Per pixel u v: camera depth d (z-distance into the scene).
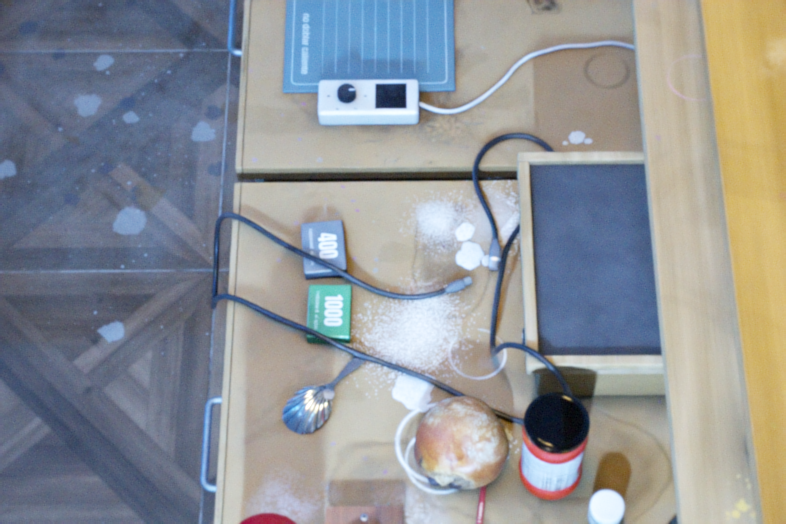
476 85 2.147
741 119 1.203
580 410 1.770
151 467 2.831
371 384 1.934
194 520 2.782
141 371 2.923
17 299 3.001
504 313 1.978
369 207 2.056
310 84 2.148
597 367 1.825
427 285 1.999
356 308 1.985
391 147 2.101
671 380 1.435
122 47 3.283
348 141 2.107
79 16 3.324
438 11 2.204
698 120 1.572
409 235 2.035
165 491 2.809
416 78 2.150
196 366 2.926
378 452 1.890
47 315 2.983
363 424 1.908
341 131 2.115
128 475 2.825
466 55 2.172
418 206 2.056
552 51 2.172
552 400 1.776
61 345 2.952
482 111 2.126
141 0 3.342
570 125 2.113
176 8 3.330
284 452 1.893
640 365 1.821
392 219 2.047
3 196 3.112
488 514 1.851
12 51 3.284
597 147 2.095
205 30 3.301
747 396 1.093
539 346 1.842
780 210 1.163
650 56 1.611
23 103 3.219
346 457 1.888
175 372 2.921
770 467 1.066
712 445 1.404
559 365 1.822
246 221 2.033
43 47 3.286
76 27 3.310
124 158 3.151
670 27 1.628
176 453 2.843
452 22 2.194
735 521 1.370
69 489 2.814
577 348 1.840
